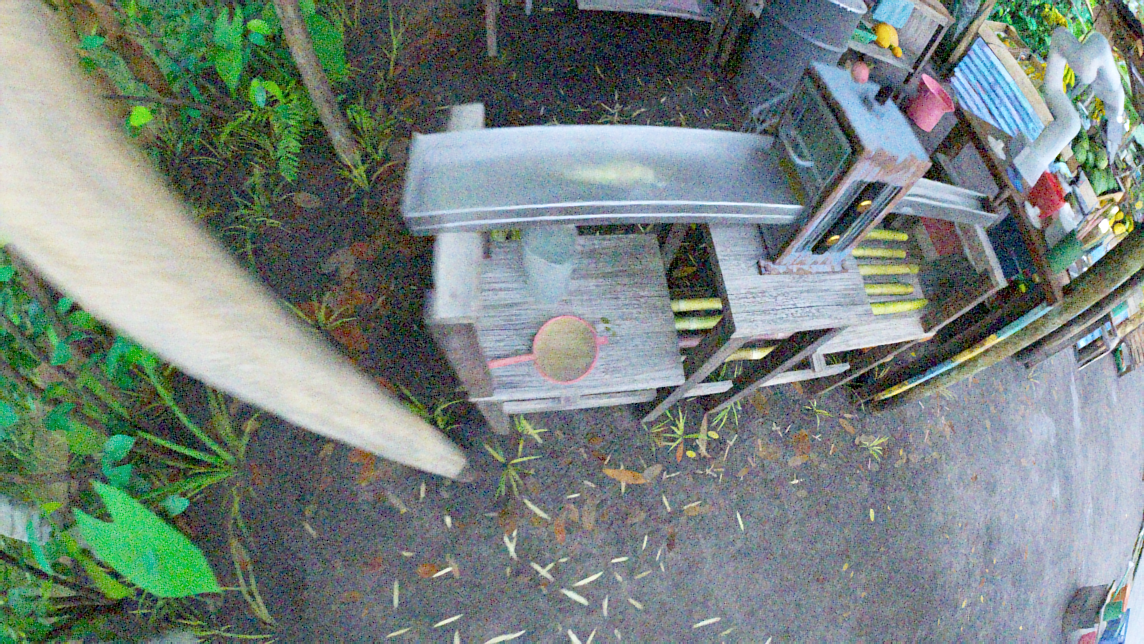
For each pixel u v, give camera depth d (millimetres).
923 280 988
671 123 1778
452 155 525
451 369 1271
